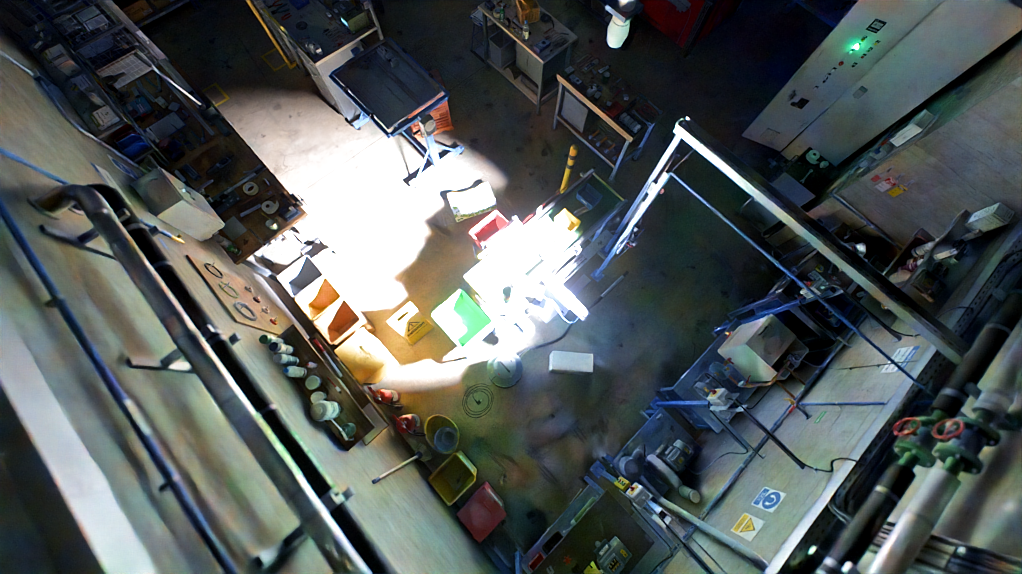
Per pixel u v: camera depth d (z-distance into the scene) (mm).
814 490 2189
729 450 3220
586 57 4218
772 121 4360
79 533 851
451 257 4337
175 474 1201
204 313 1750
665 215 4579
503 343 4071
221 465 1463
